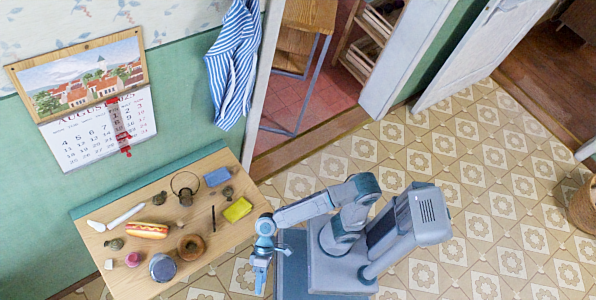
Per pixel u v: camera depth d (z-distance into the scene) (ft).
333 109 10.149
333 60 10.810
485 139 10.686
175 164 5.578
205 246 5.081
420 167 9.758
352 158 9.486
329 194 4.352
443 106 11.008
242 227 5.308
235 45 3.986
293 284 6.856
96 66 3.499
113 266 4.740
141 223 4.919
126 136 4.468
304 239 7.315
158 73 4.075
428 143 10.207
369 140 9.869
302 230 7.397
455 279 8.420
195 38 4.015
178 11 3.620
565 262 9.195
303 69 10.357
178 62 4.131
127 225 4.862
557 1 12.563
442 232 3.779
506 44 10.621
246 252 7.818
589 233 9.744
